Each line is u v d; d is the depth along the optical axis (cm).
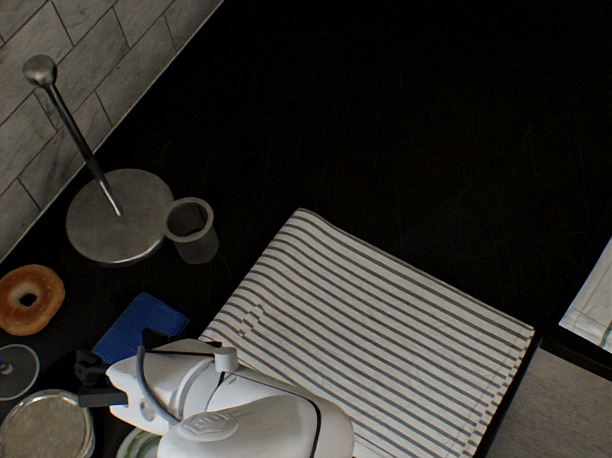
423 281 91.2
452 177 98.9
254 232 97.3
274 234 96.9
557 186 96.8
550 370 97.8
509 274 91.2
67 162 102.4
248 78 110.6
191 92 110.2
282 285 92.0
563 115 102.3
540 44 108.9
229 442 51.9
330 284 92.0
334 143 103.3
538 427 115.0
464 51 109.6
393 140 102.7
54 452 77.7
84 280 96.0
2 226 96.3
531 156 99.4
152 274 95.6
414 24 113.1
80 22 93.9
